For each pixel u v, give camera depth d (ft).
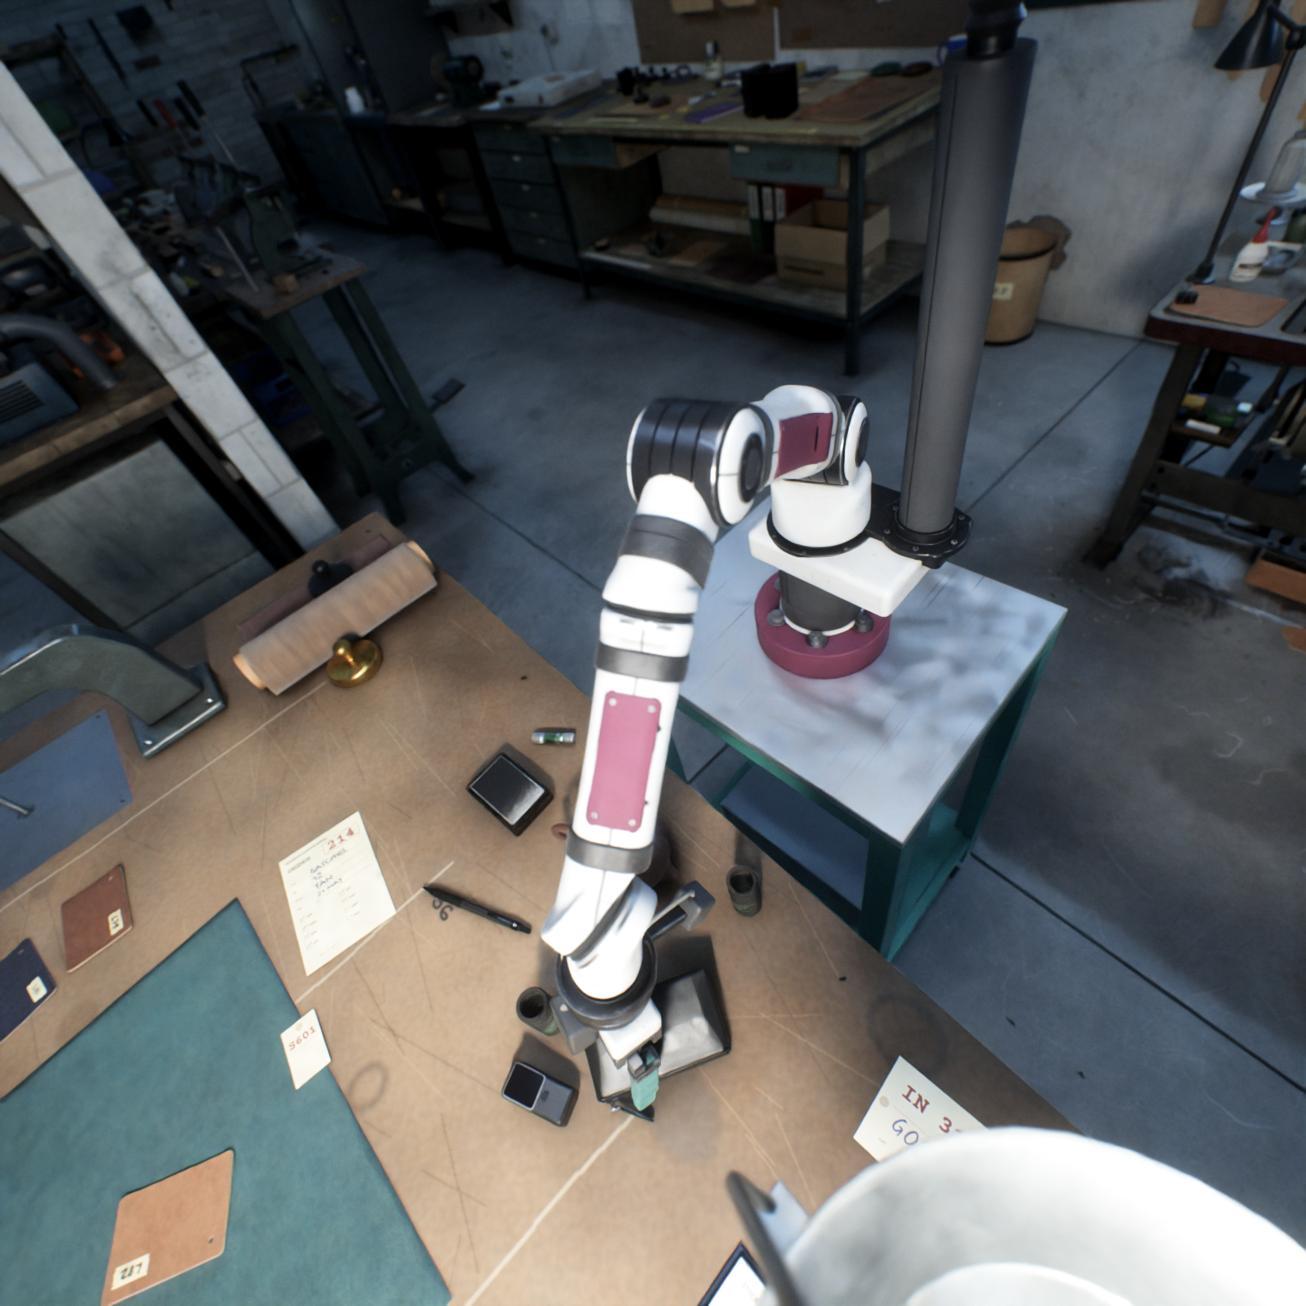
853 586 2.177
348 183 18.558
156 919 2.449
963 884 4.605
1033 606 2.686
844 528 2.199
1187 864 4.423
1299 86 6.273
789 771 2.435
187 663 3.401
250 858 2.547
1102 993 4.047
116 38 18.528
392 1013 2.069
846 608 2.520
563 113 10.782
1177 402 5.030
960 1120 1.640
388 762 2.728
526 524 8.372
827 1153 1.650
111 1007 2.254
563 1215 1.668
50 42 16.806
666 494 1.193
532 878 2.276
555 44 12.721
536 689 2.837
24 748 3.209
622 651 1.175
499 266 15.151
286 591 3.651
